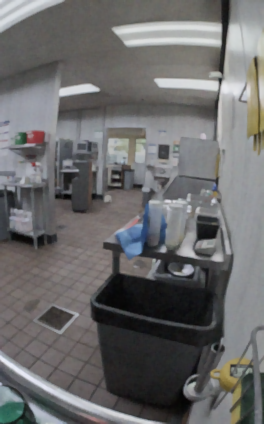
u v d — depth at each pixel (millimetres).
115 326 809
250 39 579
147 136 5714
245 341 443
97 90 4244
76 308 1852
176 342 761
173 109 5327
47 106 2695
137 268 2692
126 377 929
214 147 2951
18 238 3252
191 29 1602
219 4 1065
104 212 5144
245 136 910
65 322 1646
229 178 1549
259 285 468
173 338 738
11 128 2986
